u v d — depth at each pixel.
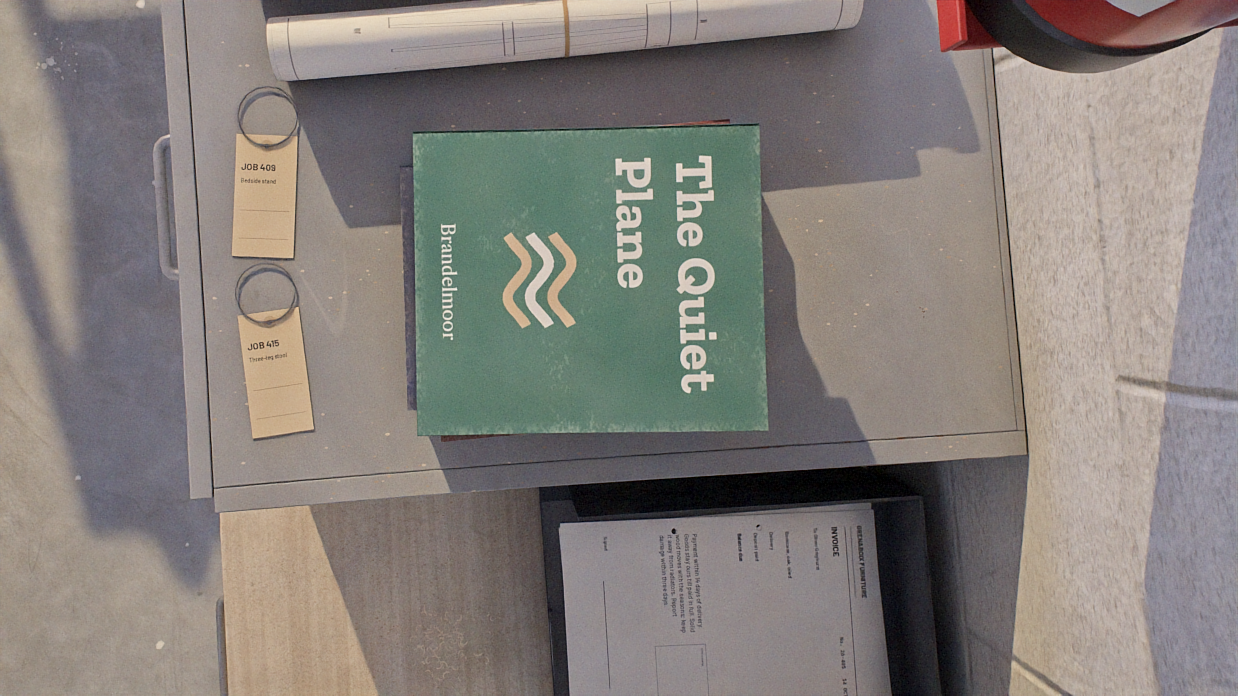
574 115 0.686
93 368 1.697
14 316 1.700
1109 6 0.383
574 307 0.597
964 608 0.797
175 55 0.689
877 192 0.683
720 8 0.645
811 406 0.678
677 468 0.676
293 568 0.951
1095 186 0.583
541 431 0.594
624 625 0.870
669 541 0.873
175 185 0.686
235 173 0.683
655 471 0.676
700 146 0.600
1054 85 0.617
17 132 1.712
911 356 0.679
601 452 0.677
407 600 0.950
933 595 0.855
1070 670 0.652
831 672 0.869
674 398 0.595
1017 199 0.670
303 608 0.950
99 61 1.716
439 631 0.948
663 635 0.870
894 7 0.688
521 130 0.601
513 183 0.600
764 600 0.871
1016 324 0.683
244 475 0.677
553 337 0.596
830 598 0.871
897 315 0.680
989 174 0.684
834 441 0.677
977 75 0.686
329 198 0.684
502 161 0.600
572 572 0.872
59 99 1.714
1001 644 0.740
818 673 0.869
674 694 0.868
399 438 0.677
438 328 0.596
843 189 0.684
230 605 0.950
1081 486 0.620
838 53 0.687
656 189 0.599
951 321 0.680
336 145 0.685
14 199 1.707
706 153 0.600
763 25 0.653
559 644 0.872
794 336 0.680
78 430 1.693
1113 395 0.581
